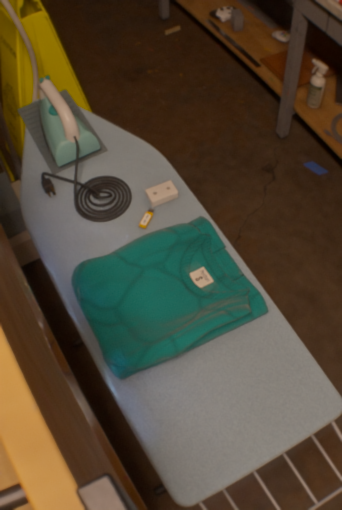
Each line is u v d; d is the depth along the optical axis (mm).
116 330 1095
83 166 1361
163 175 1339
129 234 1251
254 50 2652
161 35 3047
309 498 1733
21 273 1178
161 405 1043
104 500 157
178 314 1121
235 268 1192
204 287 1167
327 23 1873
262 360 1087
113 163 1363
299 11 1973
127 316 1117
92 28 3107
